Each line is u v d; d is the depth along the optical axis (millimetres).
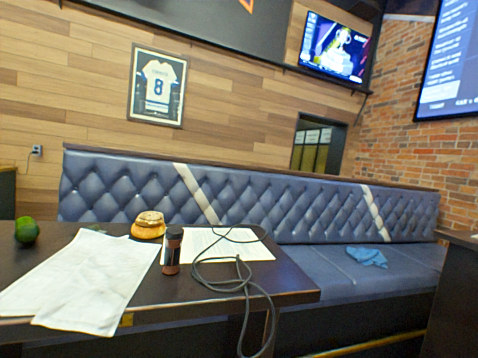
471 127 1977
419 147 2387
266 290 460
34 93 1908
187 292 418
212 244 633
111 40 2033
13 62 1832
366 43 2777
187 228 743
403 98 2619
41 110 1941
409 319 1440
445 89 2149
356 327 1272
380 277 1179
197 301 398
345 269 1211
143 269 470
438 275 1337
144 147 2266
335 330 1215
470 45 1993
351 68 2783
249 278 464
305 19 2590
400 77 2682
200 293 421
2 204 1821
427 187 2060
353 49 2734
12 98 1864
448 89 2125
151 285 423
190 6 2225
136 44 2082
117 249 524
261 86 2587
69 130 2032
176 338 899
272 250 666
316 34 2533
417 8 2565
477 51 1941
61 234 575
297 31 2579
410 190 1858
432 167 2246
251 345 599
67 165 1002
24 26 1820
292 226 1449
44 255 471
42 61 1893
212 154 2516
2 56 1804
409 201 1869
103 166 1051
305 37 2497
